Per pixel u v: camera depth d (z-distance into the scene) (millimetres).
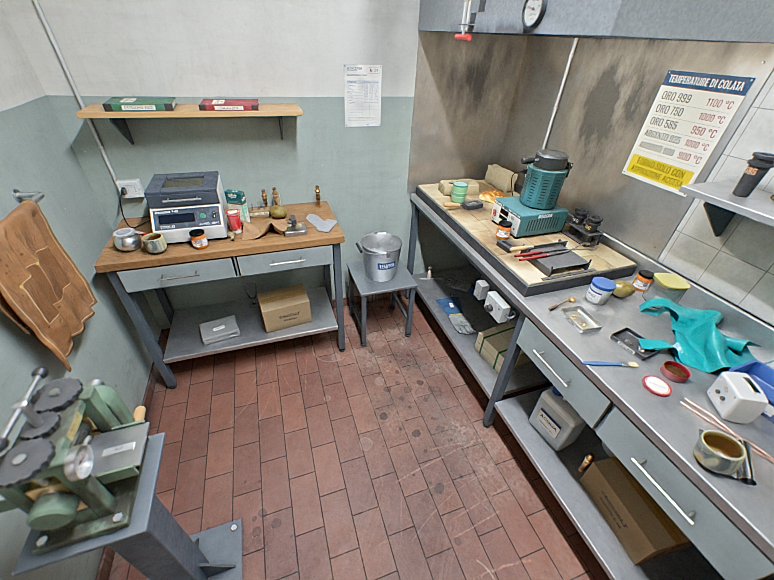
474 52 1952
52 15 1378
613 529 1323
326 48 1722
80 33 1429
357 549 1446
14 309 1007
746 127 1175
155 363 1900
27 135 1332
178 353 1946
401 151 2151
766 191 1154
